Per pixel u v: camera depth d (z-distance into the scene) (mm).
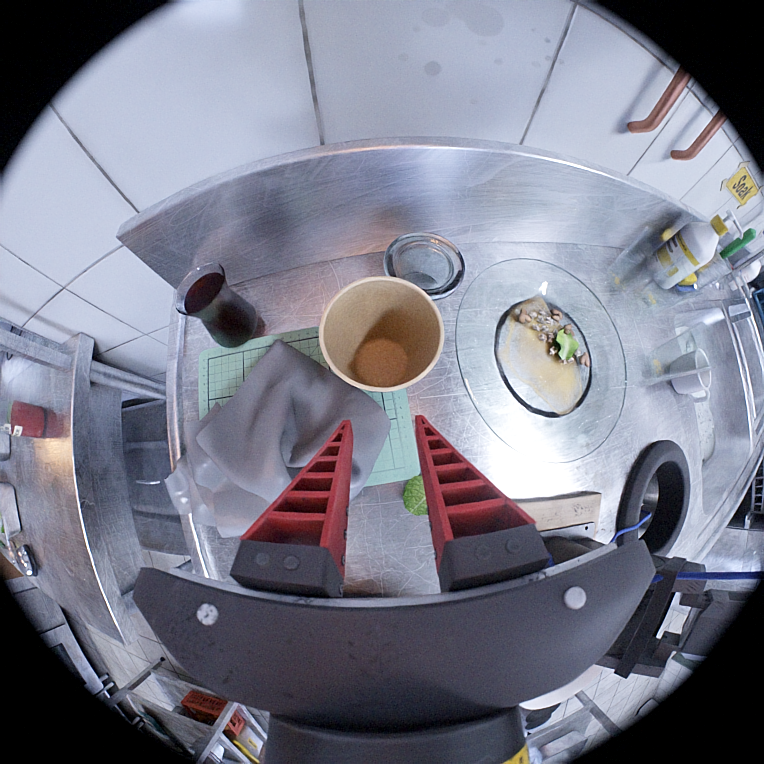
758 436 250
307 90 121
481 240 320
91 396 332
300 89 119
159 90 71
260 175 171
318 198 215
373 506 251
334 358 205
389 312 241
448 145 176
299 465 207
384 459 259
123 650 649
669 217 232
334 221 250
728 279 300
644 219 253
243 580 54
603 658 72
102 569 199
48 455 220
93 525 223
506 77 114
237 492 216
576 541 211
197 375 279
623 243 326
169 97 82
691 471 246
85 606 155
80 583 168
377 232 280
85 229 140
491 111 152
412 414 273
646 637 56
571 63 82
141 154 113
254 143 155
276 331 292
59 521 193
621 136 142
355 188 213
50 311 197
